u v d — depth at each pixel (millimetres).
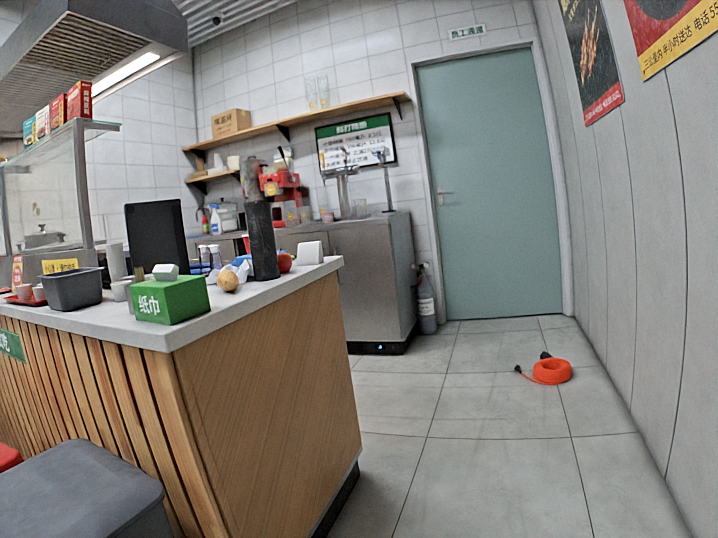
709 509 545
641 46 867
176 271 623
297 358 917
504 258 2631
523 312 2601
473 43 2514
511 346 2132
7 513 358
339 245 2338
